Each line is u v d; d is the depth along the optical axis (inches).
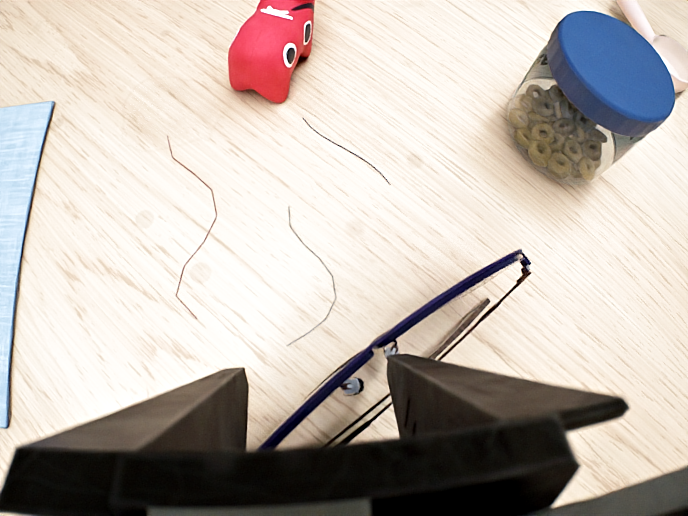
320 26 9.90
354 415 7.37
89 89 8.95
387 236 8.40
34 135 8.37
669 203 9.29
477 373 3.71
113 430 2.50
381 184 8.72
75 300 7.55
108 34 9.47
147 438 2.31
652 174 9.49
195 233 8.12
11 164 8.13
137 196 8.26
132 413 3.02
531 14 10.78
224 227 8.20
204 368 7.41
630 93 6.66
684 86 9.96
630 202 9.16
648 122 6.58
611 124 6.86
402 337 7.84
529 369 7.82
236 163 8.62
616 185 9.26
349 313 7.90
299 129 8.96
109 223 8.05
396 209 8.58
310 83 9.34
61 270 7.69
